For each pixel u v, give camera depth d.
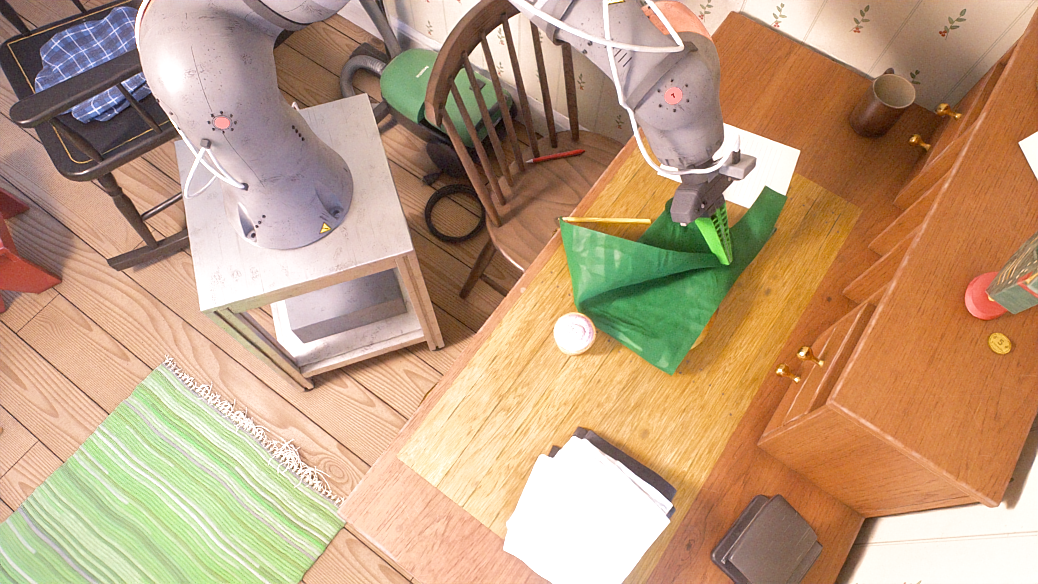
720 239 0.978
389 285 1.570
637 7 0.767
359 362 1.752
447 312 1.812
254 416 1.691
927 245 0.758
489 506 0.899
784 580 0.829
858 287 0.996
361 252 1.214
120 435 1.662
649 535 0.837
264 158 1.004
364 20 2.162
